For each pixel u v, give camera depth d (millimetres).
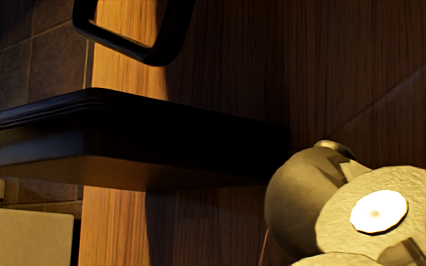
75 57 2583
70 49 2619
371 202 107
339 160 122
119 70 619
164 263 536
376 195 108
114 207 595
